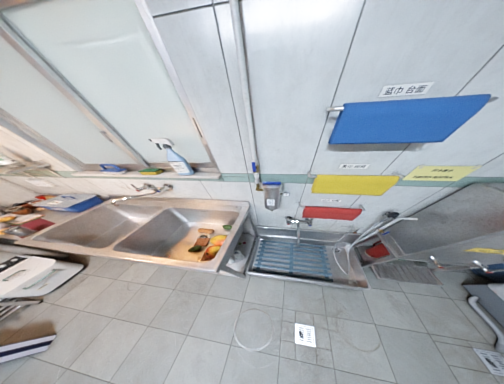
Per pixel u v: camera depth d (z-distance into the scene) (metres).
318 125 0.471
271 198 0.745
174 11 0.306
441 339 0.850
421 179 0.605
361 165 0.584
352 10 0.277
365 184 0.578
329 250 1.396
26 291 1.046
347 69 0.348
